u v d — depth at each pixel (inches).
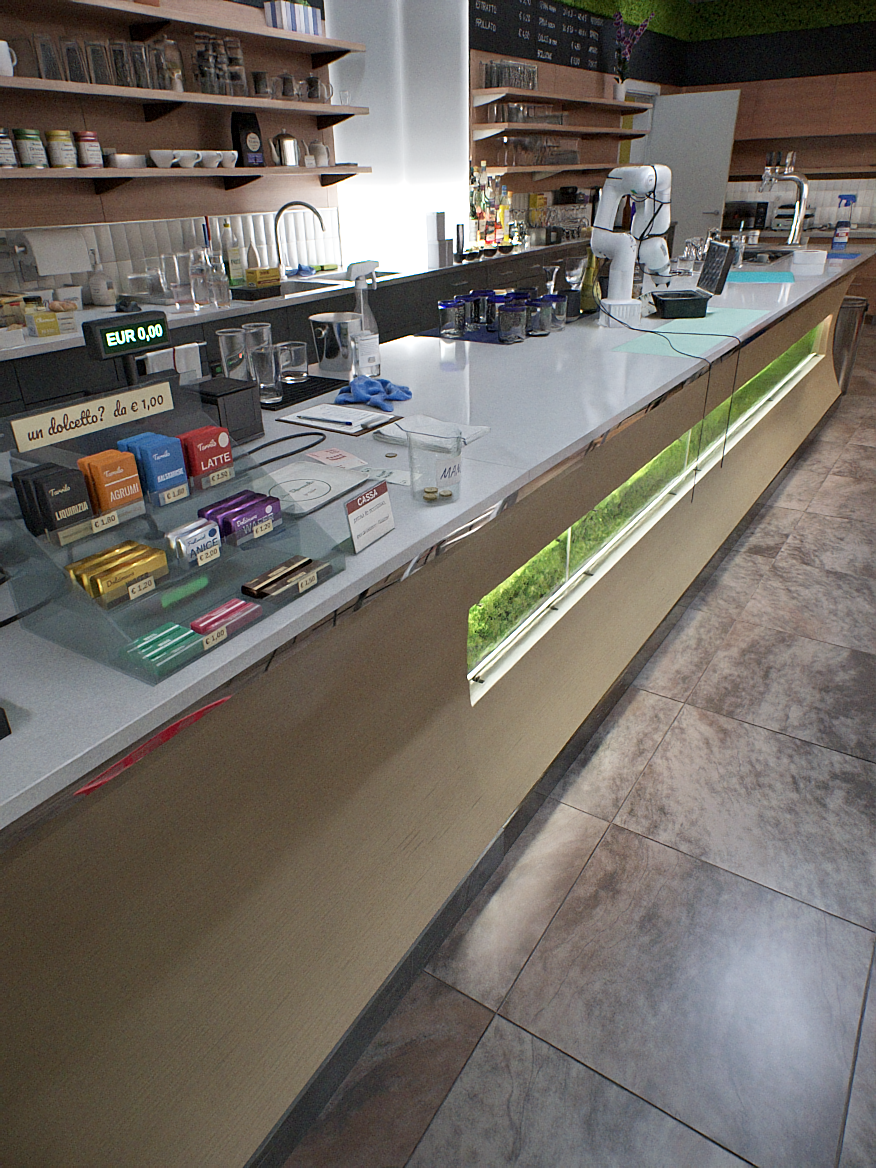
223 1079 50.37
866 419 202.50
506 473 56.95
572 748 86.48
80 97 119.96
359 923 60.44
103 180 126.84
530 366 87.30
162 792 41.32
